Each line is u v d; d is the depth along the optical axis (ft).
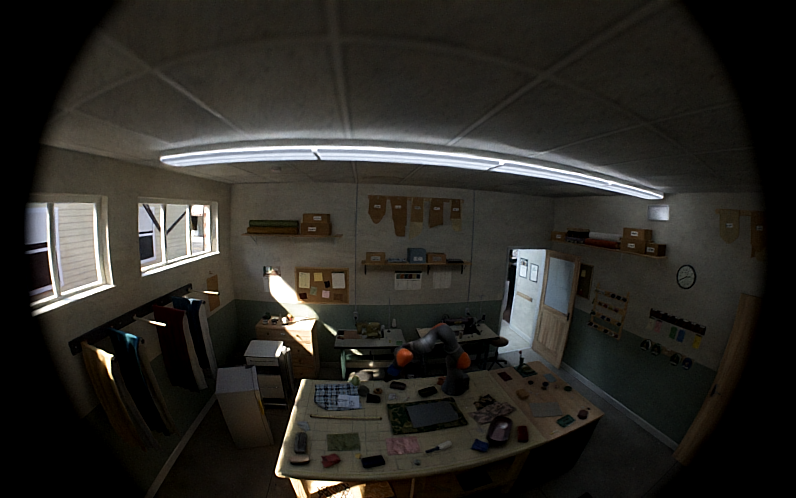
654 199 7.243
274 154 4.876
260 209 11.826
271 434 7.149
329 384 7.417
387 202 12.727
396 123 3.958
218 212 10.362
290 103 3.016
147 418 3.492
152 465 3.184
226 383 6.453
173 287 6.875
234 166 7.110
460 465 4.284
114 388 2.504
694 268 5.245
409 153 5.103
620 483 3.688
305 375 11.229
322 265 12.509
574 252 12.403
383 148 4.977
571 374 11.239
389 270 13.012
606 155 4.175
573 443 4.970
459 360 6.919
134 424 2.860
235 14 1.183
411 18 1.487
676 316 5.793
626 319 8.404
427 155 5.161
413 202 12.733
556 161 5.439
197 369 6.081
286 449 4.409
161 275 6.238
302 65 2.111
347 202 12.447
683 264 5.779
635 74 1.460
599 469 4.723
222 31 1.328
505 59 1.900
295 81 2.428
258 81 2.298
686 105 1.463
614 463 4.671
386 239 12.866
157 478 3.039
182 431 5.399
